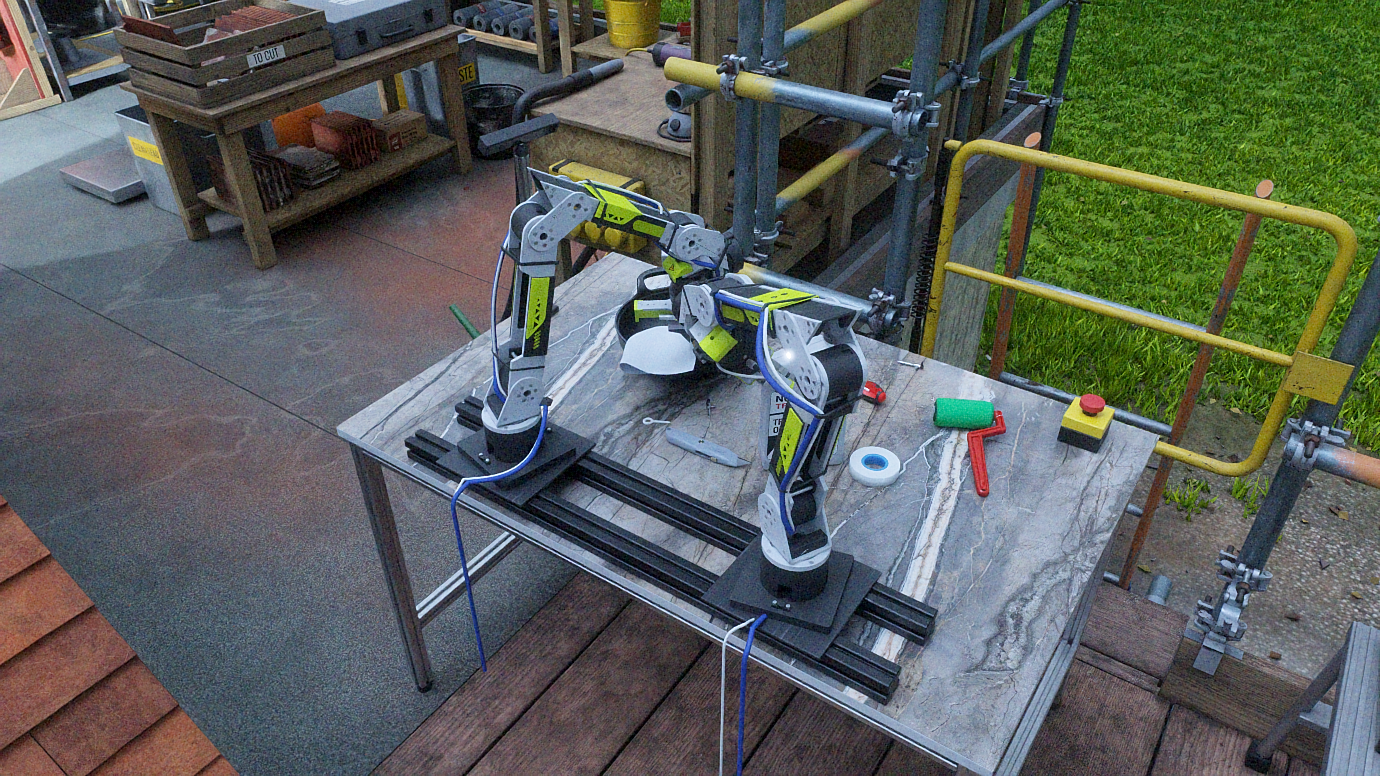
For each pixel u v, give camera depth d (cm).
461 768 205.0
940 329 470.7
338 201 398.0
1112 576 253.3
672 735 211.1
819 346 154.8
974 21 334.3
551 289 146.3
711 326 136.7
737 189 219.8
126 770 148.2
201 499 271.9
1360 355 165.3
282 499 271.6
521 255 141.5
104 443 291.7
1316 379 170.0
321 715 215.8
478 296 358.6
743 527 150.1
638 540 148.0
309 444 290.7
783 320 113.4
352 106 514.8
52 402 308.0
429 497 271.9
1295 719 188.9
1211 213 961.7
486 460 158.6
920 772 203.8
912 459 169.1
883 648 136.6
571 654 228.4
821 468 127.5
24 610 148.0
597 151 282.2
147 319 347.2
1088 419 169.0
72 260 381.8
